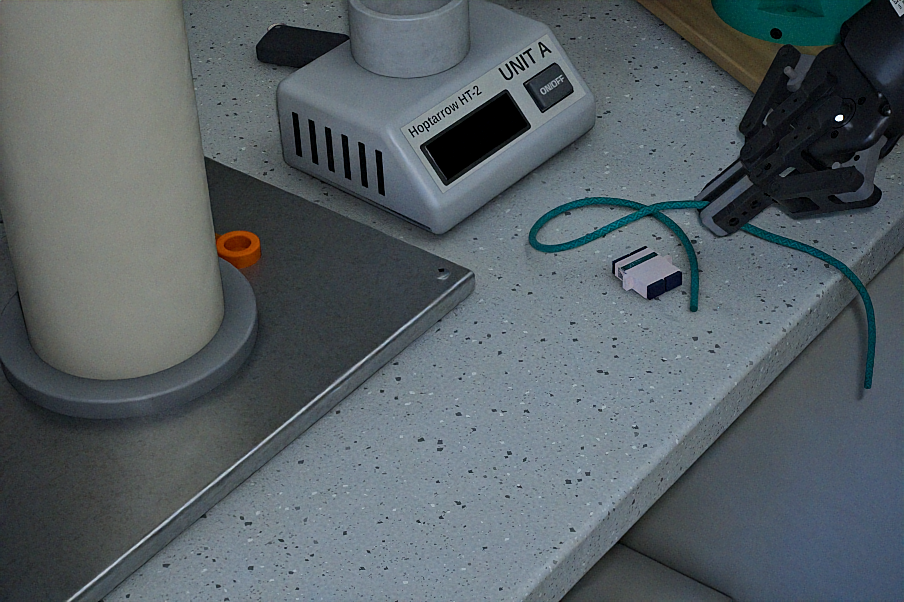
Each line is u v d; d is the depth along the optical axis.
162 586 0.980
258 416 1.054
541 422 1.066
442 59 1.214
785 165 1.100
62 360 1.065
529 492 1.023
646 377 1.092
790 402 1.676
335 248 1.172
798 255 1.176
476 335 1.127
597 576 1.883
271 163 1.277
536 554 0.987
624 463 1.037
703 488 1.803
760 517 1.774
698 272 1.159
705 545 1.842
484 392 1.087
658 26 1.396
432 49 1.206
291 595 0.971
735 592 1.850
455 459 1.045
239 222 1.198
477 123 1.208
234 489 1.033
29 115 0.965
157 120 0.986
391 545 0.996
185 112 1.006
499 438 1.057
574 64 1.359
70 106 0.959
